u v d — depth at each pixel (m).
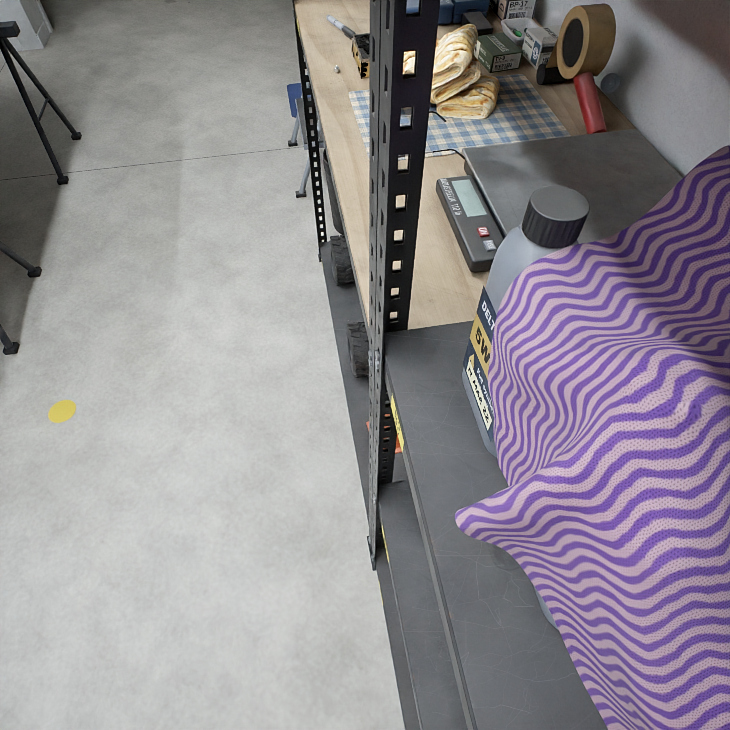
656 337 0.301
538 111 0.965
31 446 1.575
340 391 1.670
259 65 3.077
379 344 0.561
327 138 0.930
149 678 1.203
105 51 3.242
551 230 0.336
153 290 1.965
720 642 0.259
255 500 1.456
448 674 0.770
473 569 0.424
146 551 1.378
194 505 1.451
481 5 1.184
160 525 1.419
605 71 1.032
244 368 1.734
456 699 0.751
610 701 0.337
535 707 0.367
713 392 0.247
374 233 0.480
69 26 3.490
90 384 1.709
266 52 3.180
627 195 0.743
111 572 1.347
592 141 0.829
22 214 2.265
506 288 0.377
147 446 1.566
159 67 3.091
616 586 0.279
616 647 0.293
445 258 0.734
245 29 3.394
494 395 0.406
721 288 0.328
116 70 3.081
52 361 1.771
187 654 1.230
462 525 0.325
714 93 0.782
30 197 2.339
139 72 3.058
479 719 0.363
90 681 1.202
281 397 1.661
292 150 2.520
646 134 0.941
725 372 0.255
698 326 0.310
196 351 1.783
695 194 0.355
